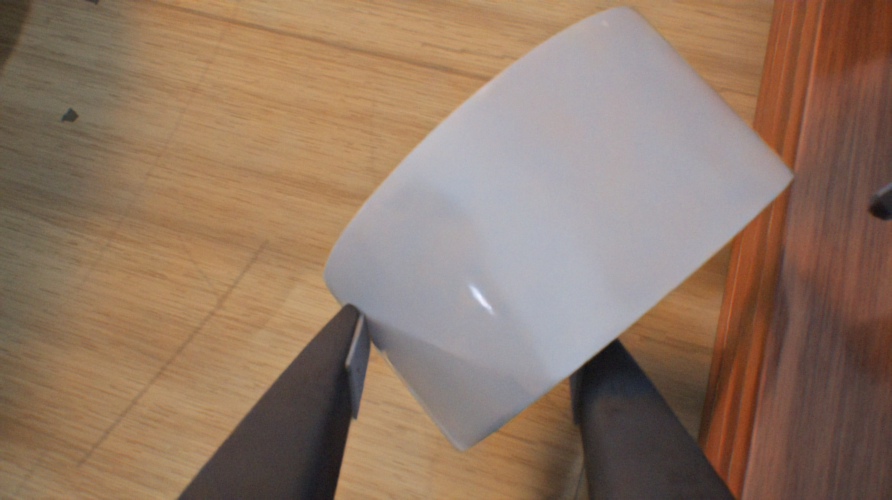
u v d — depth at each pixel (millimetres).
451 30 320
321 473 133
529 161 144
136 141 326
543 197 142
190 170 319
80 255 316
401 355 167
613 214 141
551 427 274
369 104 316
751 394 208
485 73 313
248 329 298
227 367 295
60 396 301
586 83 148
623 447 130
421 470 276
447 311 151
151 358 300
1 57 346
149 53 336
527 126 145
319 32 328
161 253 311
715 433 241
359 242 160
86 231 318
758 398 201
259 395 291
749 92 296
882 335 200
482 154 145
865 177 211
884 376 198
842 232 208
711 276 280
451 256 148
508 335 146
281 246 305
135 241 314
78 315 309
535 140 144
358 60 322
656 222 141
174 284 307
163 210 316
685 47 304
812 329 203
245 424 138
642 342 278
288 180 312
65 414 299
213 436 289
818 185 212
